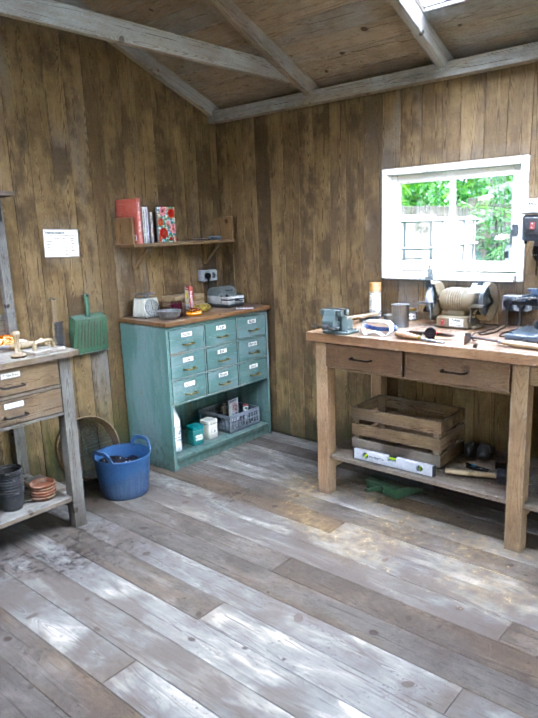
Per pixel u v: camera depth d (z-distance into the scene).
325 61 3.382
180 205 4.072
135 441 3.917
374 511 3.113
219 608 2.363
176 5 3.195
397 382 3.651
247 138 4.057
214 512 3.163
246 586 2.502
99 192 3.607
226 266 4.390
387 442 3.293
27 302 3.349
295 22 3.114
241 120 4.062
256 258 4.192
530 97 2.908
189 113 4.045
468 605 2.332
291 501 3.258
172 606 2.387
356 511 3.119
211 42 3.447
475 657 2.055
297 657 2.082
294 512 3.131
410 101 3.290
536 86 2.883
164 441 3.719
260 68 3.319
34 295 3.375
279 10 3.051
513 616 2.260
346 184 3.633
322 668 2.026
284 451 3.985
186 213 4.120
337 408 3.972
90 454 3.758
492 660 2.039
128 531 2.996
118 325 3.808
